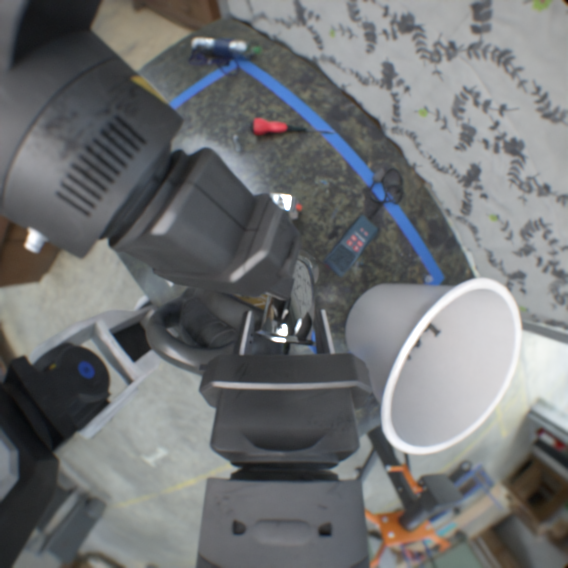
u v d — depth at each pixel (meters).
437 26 0.139
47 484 0.099
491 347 0.270
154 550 1.722
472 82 0.169
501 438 1.444
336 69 0.366
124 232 0.083
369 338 0.329
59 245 0.064
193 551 1.664
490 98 0.161
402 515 0.550
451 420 0.269
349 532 0.053
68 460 1.459
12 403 0.124
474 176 0.301
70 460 1.456
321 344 0.162
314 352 0.484
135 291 1.223
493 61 0.119
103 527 1.687
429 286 0.298
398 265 0.463
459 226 0.437
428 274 0.465
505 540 1.538
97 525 1.691
